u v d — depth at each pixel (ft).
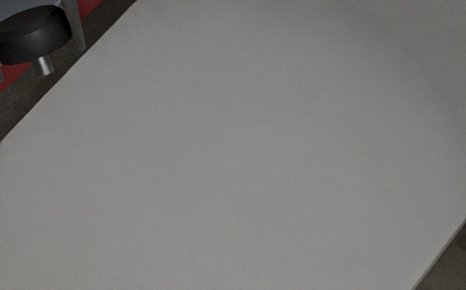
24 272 2.425
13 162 2.520
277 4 2.631
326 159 2.481
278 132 2.511
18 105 5.359
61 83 2.585
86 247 2.437
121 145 2.520
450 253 4.977
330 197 2.448
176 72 2.579
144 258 2.421
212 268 2.405
